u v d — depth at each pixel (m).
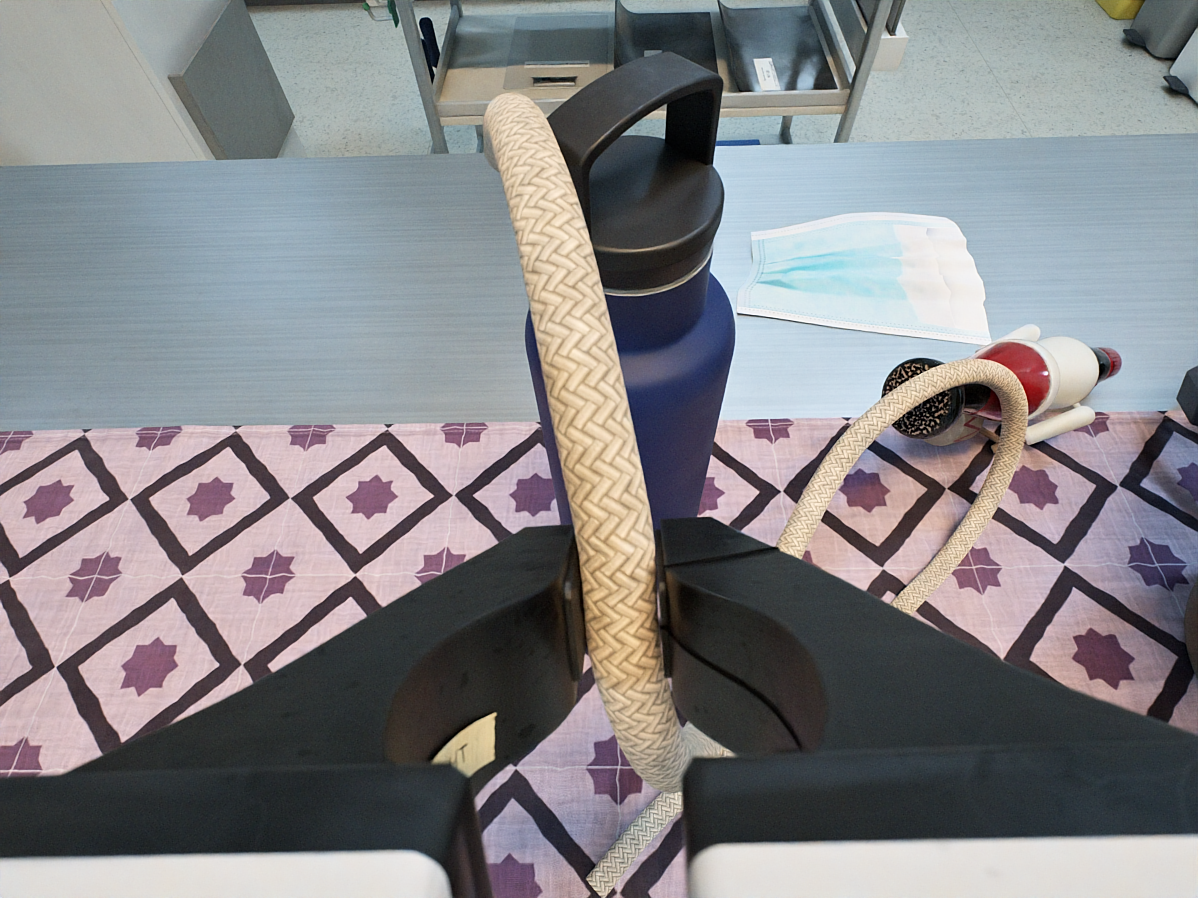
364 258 0.515
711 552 0.087
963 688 0.054
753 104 1.314
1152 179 0.539
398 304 0.487
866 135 2.101
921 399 0.280
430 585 0.084
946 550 0.354
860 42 1.298
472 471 0.405
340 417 0.432
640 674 0.097
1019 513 0.378
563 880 0.289
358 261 0.514
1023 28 2.434
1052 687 0.053
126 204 0.561
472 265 0.507
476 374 0.448
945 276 0.479
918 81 2.262
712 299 0.205
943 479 0.392
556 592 0.083
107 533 0.388
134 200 0.564
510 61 1.441
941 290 0.472
